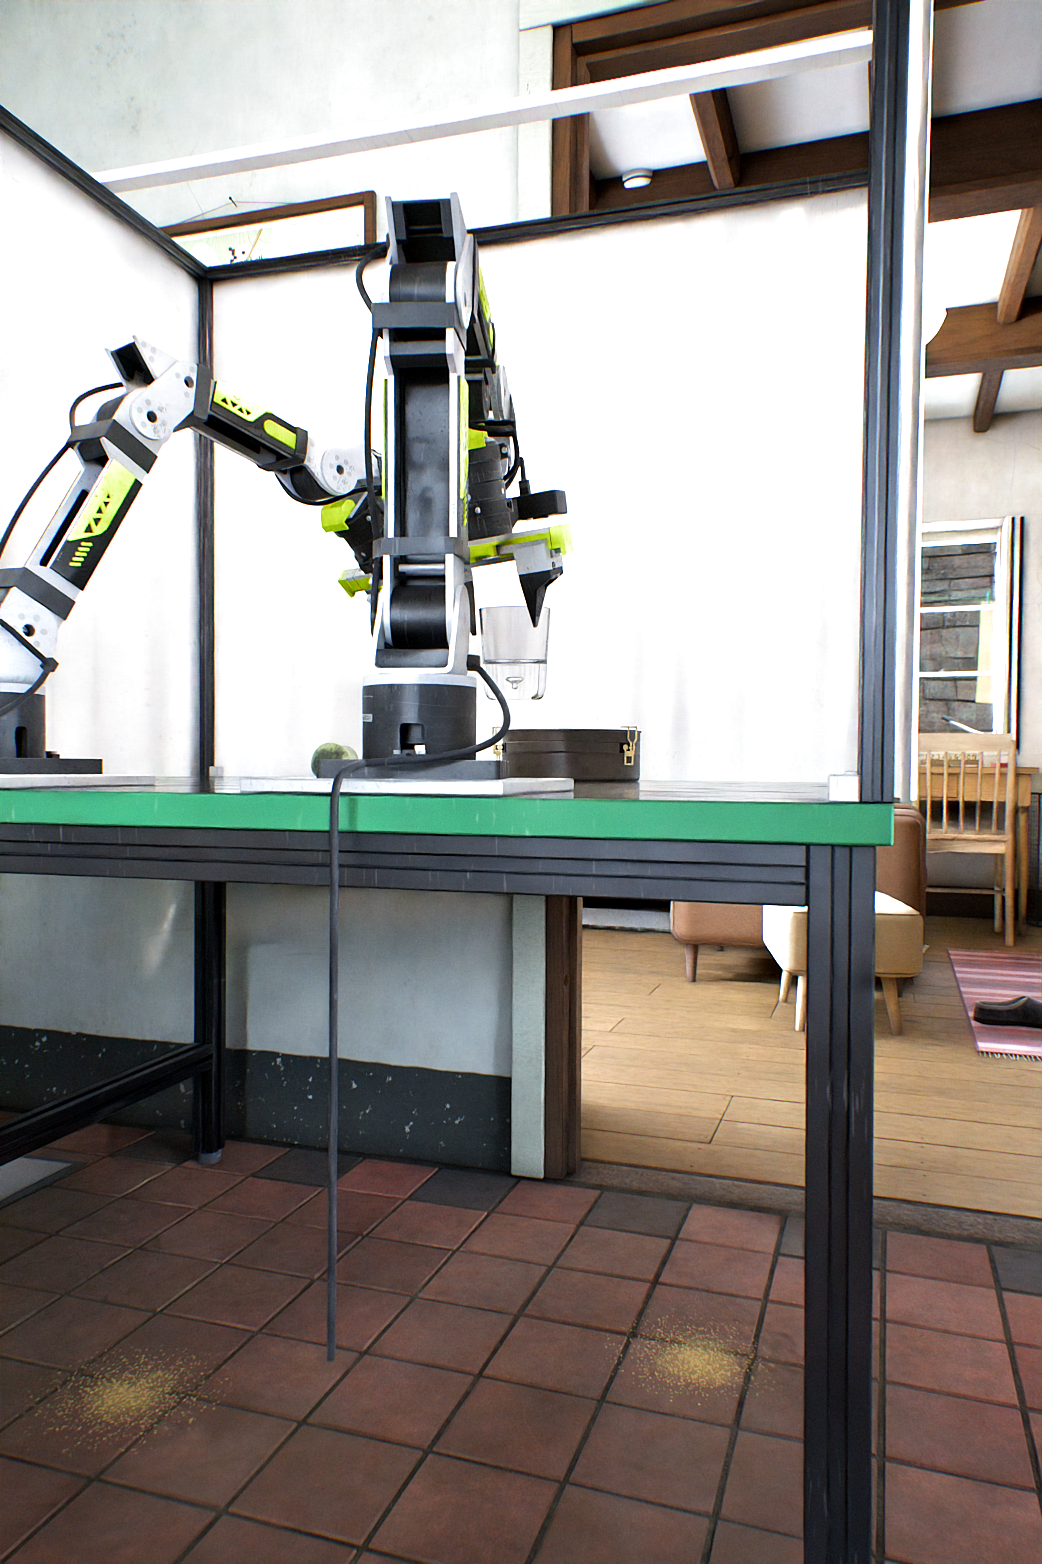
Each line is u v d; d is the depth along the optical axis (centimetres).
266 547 202.6
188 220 216.0
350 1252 165.2
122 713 184.5
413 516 94.4
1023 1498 111.7
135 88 219.4
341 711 198.2
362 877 80.8
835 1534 72.6
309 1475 113.9
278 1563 101.7
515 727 189.4
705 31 186.2
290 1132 212.4
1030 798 482.1
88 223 175.1
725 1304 150.1
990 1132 222.2
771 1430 122.1
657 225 180.2
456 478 90.7
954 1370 134.7
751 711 177.2
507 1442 119.5
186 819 84.0
